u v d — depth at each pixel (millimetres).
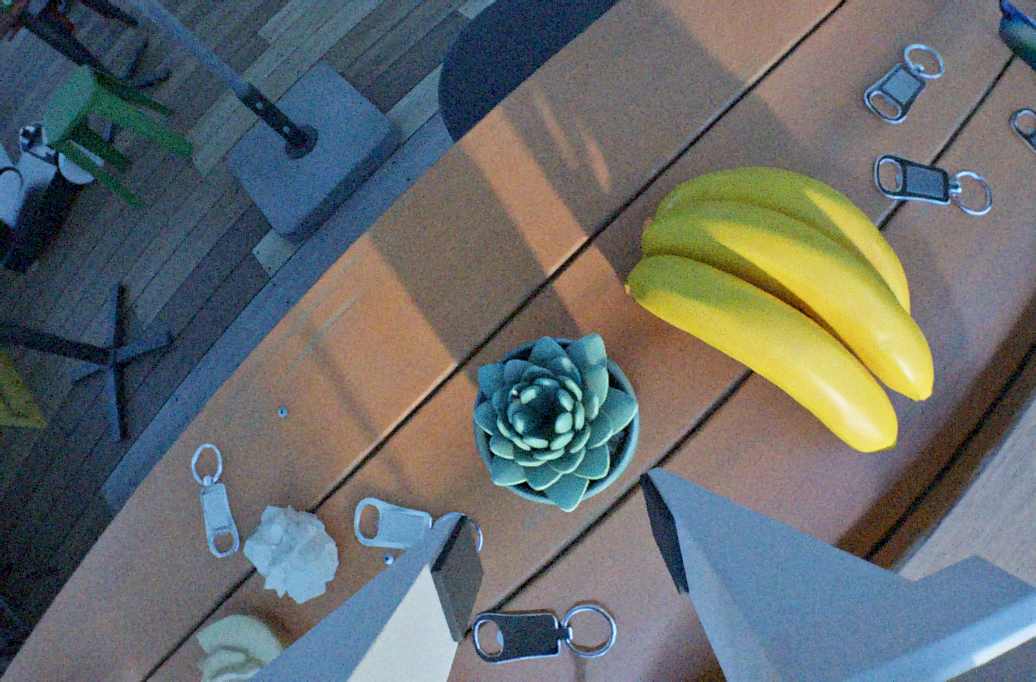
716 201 265
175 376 1604
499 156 384
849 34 340
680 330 330
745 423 310
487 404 268
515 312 362
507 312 359
